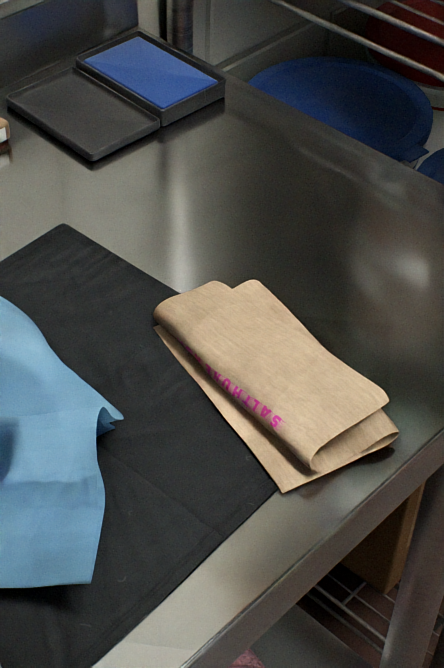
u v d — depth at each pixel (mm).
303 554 581
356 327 709
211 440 634
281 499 606
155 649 538
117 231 773
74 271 739
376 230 782
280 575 571
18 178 815
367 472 622
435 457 657
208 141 858
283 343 663
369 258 759
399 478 626
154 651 537
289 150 852
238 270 746
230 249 762
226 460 624
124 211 790
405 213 798
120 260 749
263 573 571
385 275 747
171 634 544
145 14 1025
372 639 1515
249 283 718
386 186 821
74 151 843
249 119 882
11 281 730
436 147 1221
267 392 632
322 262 755
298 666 1217
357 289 736
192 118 881
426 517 933
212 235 773
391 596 1565
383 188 819
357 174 831
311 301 726
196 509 598
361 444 626
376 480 618
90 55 923
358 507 605
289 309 719
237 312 688
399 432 644
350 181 824
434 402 663
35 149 843
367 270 750
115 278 735
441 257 762
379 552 1314
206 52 1125
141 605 554
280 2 917
